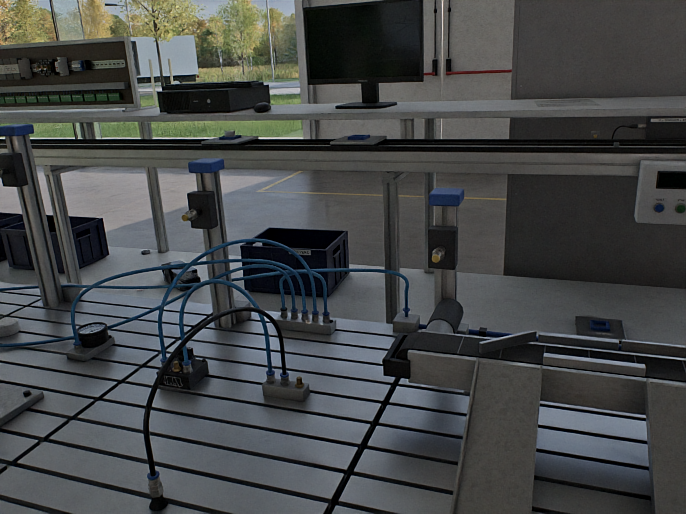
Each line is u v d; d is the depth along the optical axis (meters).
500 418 0.655
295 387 0.828
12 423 0.807
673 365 0.678
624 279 2.661
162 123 13.516
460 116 2.121
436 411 0.795
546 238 2.719
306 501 0.639
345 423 0.772
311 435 0.752
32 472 0.706
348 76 2.454
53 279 1.197
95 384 0.897
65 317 1.146
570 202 2.634
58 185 2.572
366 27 2.359
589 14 2.382
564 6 2.403
